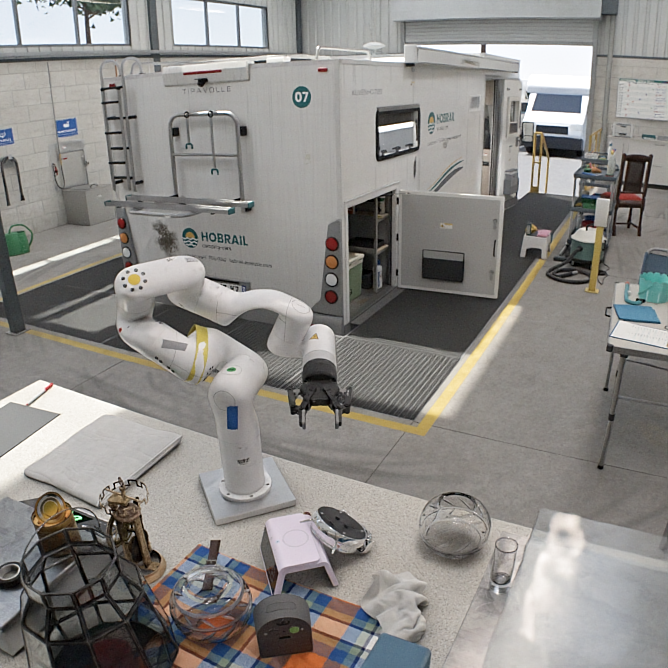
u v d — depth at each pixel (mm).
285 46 12690
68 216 8513
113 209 8692
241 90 4300
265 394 3706
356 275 5165
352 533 1173
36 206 8038
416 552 1224
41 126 7819
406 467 2989
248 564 1198
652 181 10579
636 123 10709
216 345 1324
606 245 5816
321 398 1252
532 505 2682
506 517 2615
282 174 4422
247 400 1265
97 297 5455
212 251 5019
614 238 7130
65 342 4502
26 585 784
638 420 3311
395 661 831
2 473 1474
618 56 10377
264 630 947
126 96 4812
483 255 5041
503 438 3201
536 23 10766
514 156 8467
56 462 1494
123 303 1240
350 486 1436
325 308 4666
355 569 1184
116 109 4916
